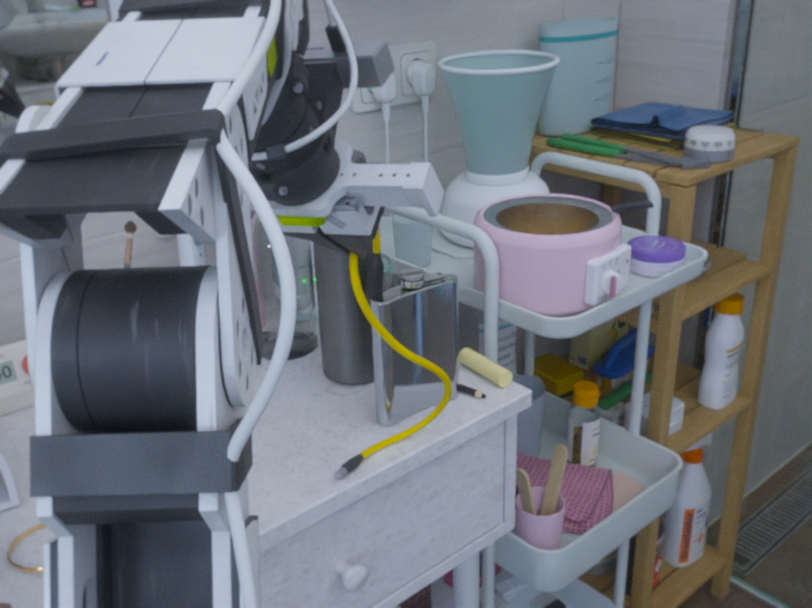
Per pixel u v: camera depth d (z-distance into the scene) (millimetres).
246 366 301
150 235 998
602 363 1480
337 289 822
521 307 897
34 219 247
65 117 294
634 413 1195
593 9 1403
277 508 689
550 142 1257
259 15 379
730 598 1607
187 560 316
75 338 273
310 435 786
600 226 913
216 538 287
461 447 819
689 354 1546
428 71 1156
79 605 290
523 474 987
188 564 316
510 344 1288
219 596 285
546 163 1267
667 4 1378
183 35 353
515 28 1296
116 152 267
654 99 1446
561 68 1266
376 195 573
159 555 316
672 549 1538
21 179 253
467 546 875
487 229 916
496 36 1275
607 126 1288
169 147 272
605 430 1246
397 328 763
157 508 271
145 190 245
